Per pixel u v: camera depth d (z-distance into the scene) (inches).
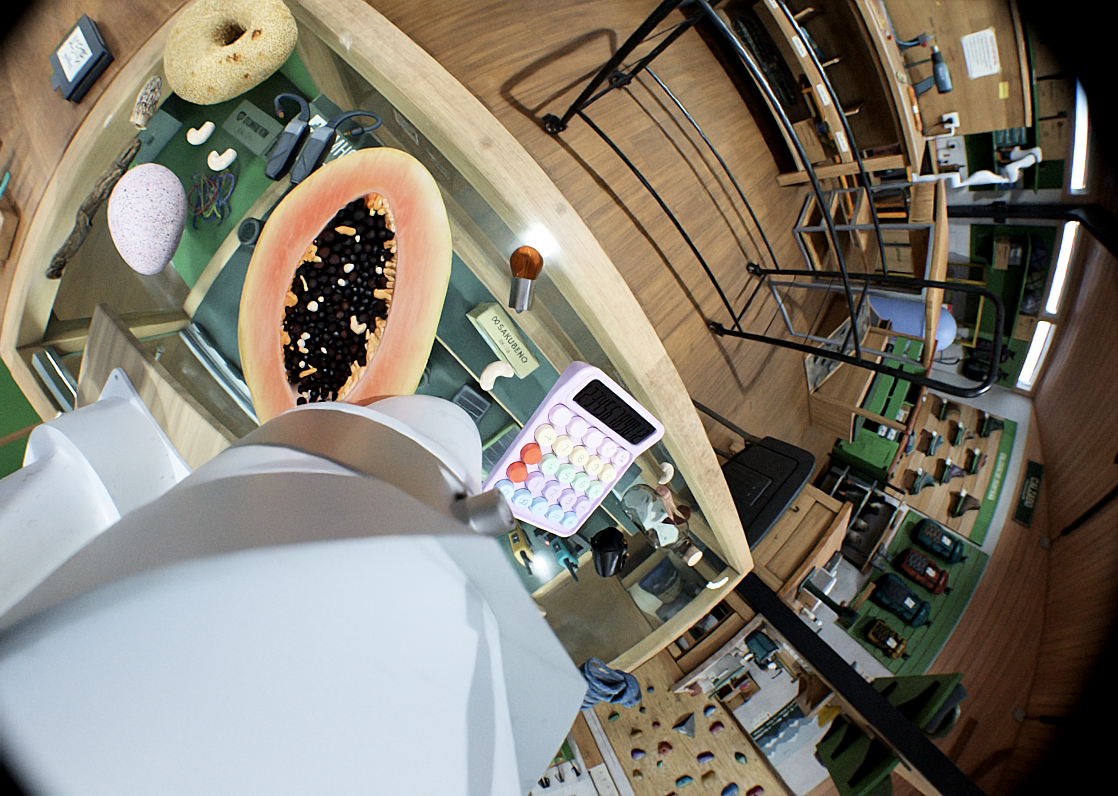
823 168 36.31
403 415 3.38
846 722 24.79
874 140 25.89
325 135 5.14
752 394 65.12
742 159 45.55
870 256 42.65
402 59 5.12
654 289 49.20
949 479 48.85
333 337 5.78
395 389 5.99
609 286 9.11
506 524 2.23
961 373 57.78
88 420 3.18
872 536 69.31
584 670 14.55
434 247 5.37
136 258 3.39
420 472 2.16
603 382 8.81
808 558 37.07
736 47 10.70
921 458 64.98
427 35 25.47
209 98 3.20
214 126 3.89
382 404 3.81
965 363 52.99
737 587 43.25
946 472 50.51
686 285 50.73
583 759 77.76
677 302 51.23
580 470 10.50
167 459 5.65
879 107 19.86
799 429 79.52
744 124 42.83
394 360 5.81
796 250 57.22
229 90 3.37
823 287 42.79
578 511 10.71
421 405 3.82
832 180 55.23
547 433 9.38
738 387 62.61
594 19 29.16
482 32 27.23
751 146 45.02
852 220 38.80
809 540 39.73
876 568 58.50
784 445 34.49
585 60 32.58
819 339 55.35
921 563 43.82
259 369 4.98
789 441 79.01
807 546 39.32
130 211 2.69
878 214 46.43
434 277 5.55
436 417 3.60
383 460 1.97
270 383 5.14
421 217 5.11
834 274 34.61
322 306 5.31
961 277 42.55
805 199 53.72
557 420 9.34
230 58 2.62
